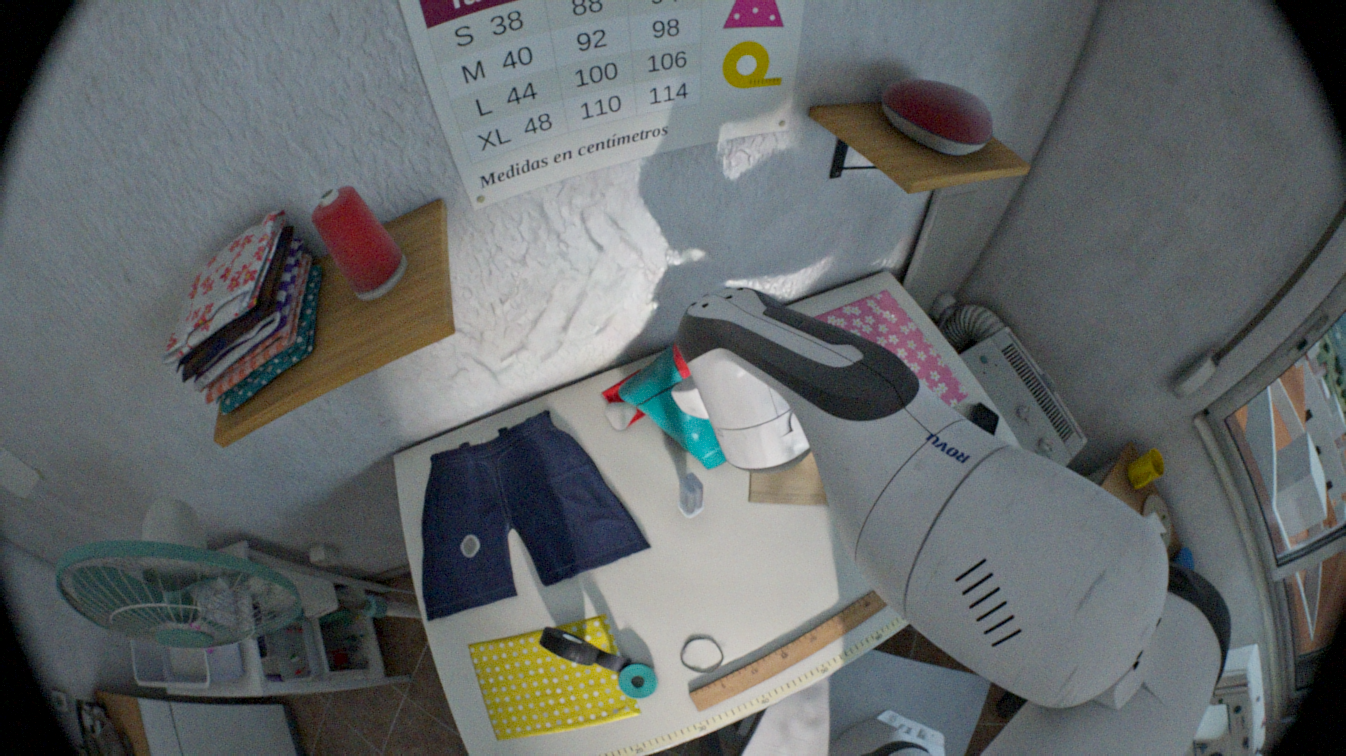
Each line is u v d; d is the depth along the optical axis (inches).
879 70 18.33
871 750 16.69
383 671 39.29
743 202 23.77
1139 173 19.82
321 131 10.73
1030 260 37.08
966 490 6.07
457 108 13.08
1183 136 13.54
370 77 10.29
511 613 22.58
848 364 9.10
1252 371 12.90
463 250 18.69
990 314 43.74
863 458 7.92
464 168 15.34
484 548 24.47
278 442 21.54
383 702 40.31
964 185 29.19
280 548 32.21
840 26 15.46
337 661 37.50
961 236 37.90
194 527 12.24
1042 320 38.15
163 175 6.98
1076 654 3.22
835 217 28.02
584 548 24.58
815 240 29.36
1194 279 17.62
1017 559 4.63
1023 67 19.94
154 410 13.06
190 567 10.62
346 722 37.27
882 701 20.93
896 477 7.28
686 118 17.76
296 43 7.55
